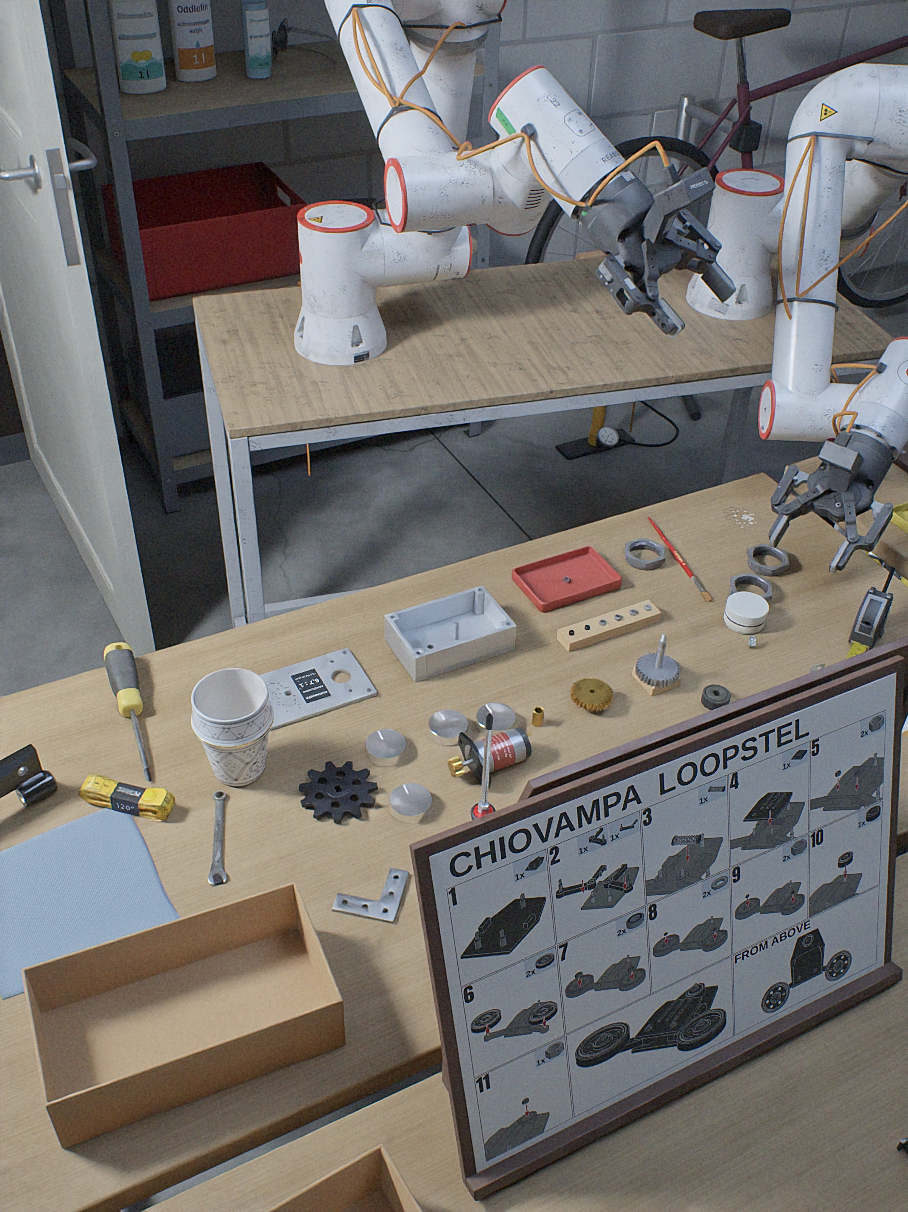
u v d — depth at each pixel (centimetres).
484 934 84.1
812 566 155.1
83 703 132.3
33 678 250.0
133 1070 98.8
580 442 325.3
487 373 185.3
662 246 122.2
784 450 327.2
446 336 194.5
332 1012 97.4
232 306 200.9
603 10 314.2
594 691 133.2
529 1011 88.6
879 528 141.6
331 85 257.1
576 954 88.9
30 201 201.3
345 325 183.4
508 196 130.0
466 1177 91.5
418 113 131.3
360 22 137.0
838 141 152.1
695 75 339.5
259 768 123.0
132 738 128.4
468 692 135.3
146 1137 94.8
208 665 137.6
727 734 88.7
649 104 338.1
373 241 177.7
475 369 186.2
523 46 309.7
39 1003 101.7
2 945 108.0
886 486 170.2
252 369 184.4
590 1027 92.2
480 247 292.8
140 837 117.9
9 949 107.7
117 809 120.1
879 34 361.4
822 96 151.7
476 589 143.6
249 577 188.4
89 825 118.9
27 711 131.1
